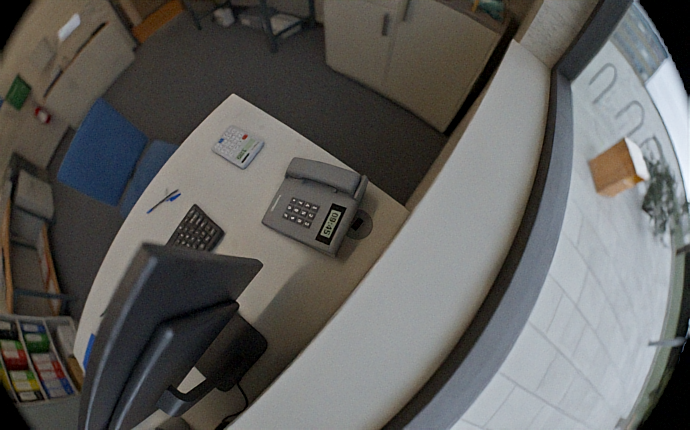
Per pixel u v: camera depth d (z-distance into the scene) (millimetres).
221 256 267
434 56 955
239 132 626
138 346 159
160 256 139
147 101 1671
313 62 1663
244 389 463
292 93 1572
